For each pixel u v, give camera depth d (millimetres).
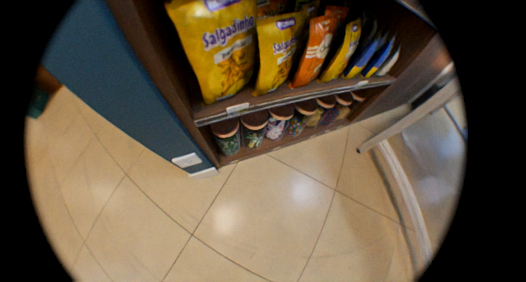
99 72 129
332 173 751
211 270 532
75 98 1087
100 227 569
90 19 77
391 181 711
